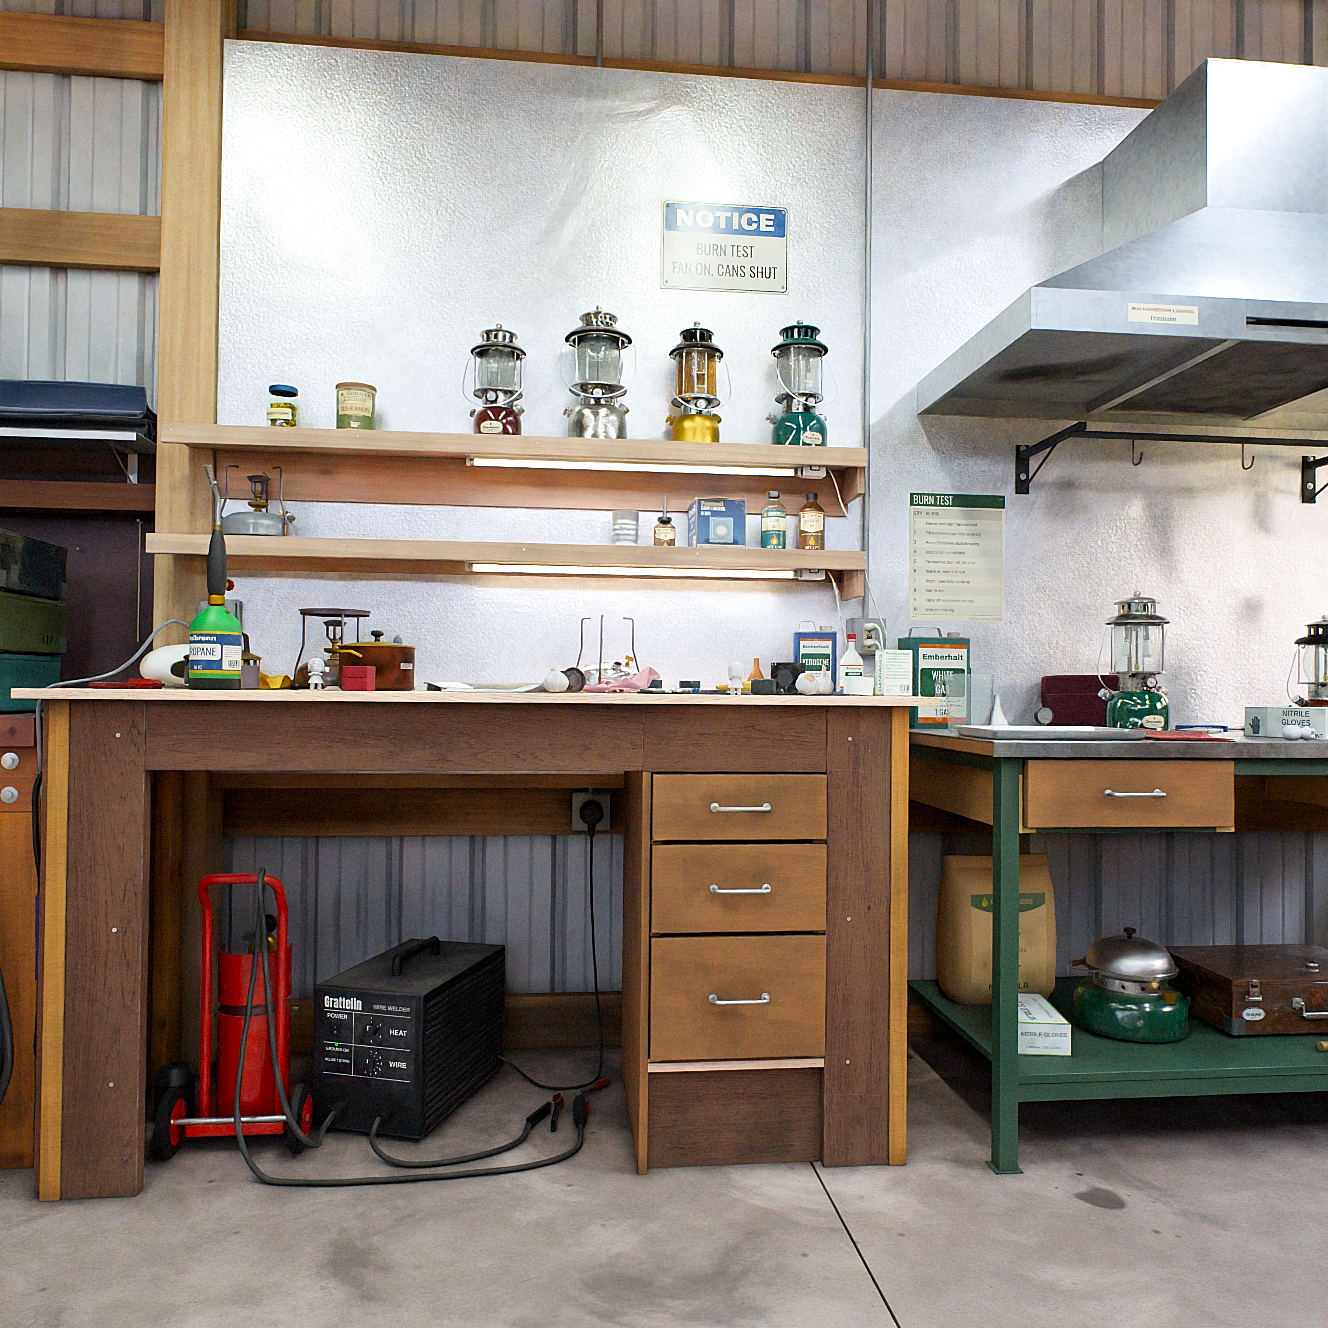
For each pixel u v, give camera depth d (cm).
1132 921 309.6
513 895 289.5
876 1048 217.0
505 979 289.2
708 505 266.9
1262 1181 211.3
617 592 279.1
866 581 283.8
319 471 269.7
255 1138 226.7
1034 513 292.5
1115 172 289.5
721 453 263.8
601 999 288.0
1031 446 284.3
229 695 199.4
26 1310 163.8
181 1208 196.1
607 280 280.2
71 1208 195.7
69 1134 199.2
